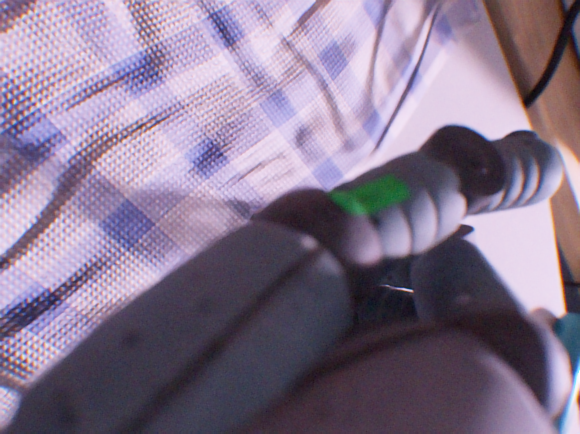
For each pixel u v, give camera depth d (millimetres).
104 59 144
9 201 130
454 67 246
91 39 141
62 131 138
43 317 137
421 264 72
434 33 233
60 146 138
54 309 138
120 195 148
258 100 176
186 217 161
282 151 183
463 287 56
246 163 174
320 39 192
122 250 149
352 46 202
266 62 177
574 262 381
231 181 171
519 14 278
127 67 148
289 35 183
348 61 201
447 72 243
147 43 151
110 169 146
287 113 184
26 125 132
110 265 147
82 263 142
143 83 151
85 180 142
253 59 174
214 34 165
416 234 57
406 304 94
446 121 244
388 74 215
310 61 189
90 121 142
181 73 158
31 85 133
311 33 189
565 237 368
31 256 134
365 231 51
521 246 294
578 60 325
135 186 151
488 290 54
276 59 180
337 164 200
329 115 196
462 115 252
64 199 139
